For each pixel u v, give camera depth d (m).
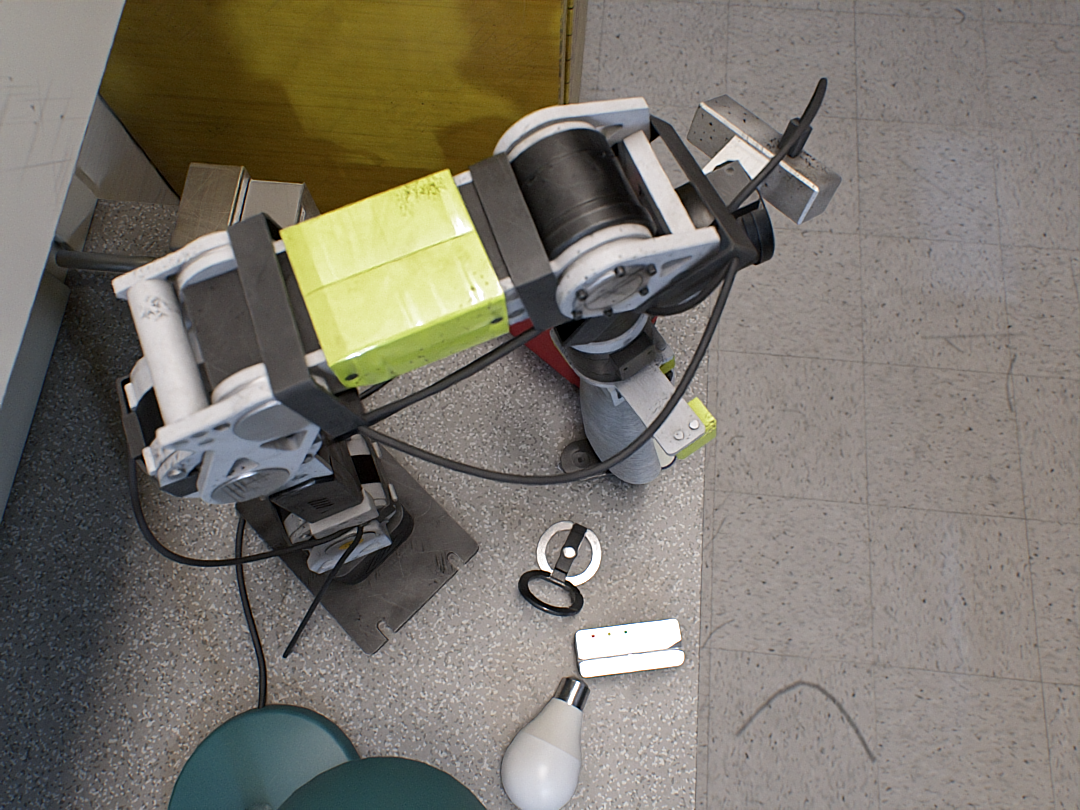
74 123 0.374
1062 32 1.999
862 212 1.851
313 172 0.918
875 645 1.562
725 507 1.644
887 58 1.979
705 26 2.011
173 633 0.694
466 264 0.339
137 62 0.771
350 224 0.346
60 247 0.790
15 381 0.723
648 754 0.664
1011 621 1.576
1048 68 1.968
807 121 0.375
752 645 1.562
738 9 2.027
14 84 0.334
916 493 1.652
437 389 0.369
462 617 0.697
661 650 0.679
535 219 0.346
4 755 0.666
